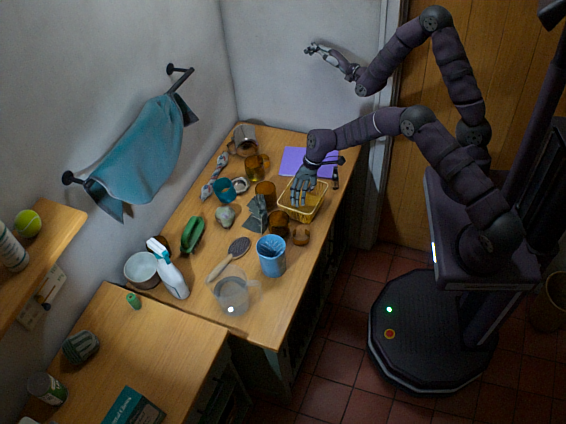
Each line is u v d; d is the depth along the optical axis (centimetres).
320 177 170.8
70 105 102.3
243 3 152.1
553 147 100.7
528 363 185.9
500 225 93.6
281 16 151.0
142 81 127.6
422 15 110.1
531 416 168.8
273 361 141.0
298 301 137.3
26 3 79.2
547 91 84.4
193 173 174.0
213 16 154.6
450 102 158.6
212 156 185.8
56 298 113.9
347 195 201.9
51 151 100.4
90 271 126.6
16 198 92.9
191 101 158.0
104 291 130.3
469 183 96.9
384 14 133.3
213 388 124.4
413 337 177.1
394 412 180.1
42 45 87.6
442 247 117.4
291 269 145.1
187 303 139.4
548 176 104.0
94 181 106.3
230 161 181.6
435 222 123.7
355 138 126.6
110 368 113.4
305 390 191.0
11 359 99.8
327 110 177.8
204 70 160.3
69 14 92.0
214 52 163.4
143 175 124.2
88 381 110.9
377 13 136.1
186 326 121.0
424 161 186.6
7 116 84.3
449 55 110.6
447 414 176.2
